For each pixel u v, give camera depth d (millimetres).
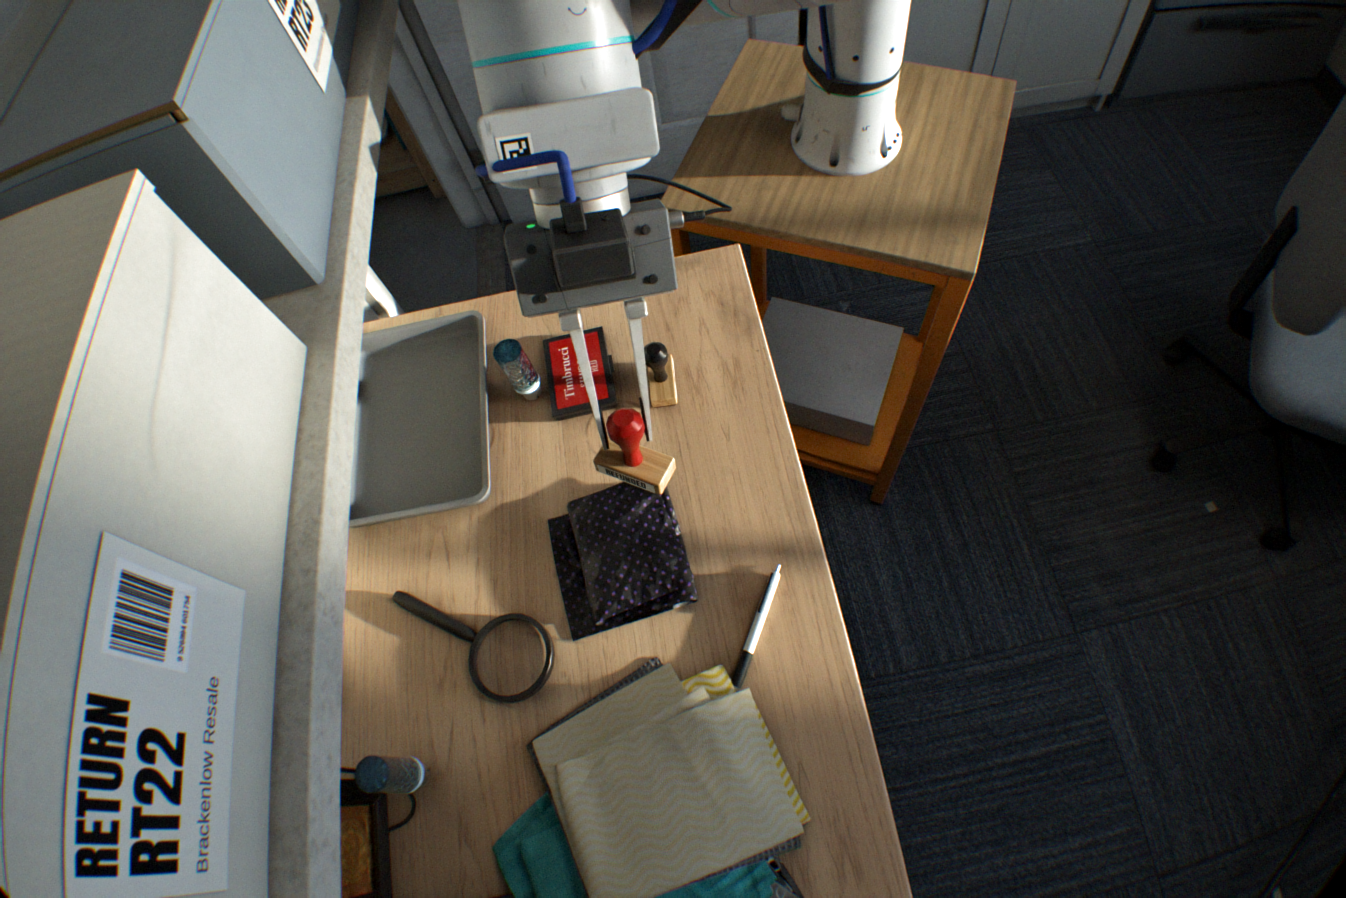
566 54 367
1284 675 1312
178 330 222
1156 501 1533
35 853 127
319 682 239
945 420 1703
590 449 783
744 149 1027
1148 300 1782
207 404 231
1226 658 1351
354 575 749
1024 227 1947
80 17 288
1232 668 1340
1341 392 1113
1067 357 1737
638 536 703
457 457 797
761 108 1066
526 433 804
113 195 208
